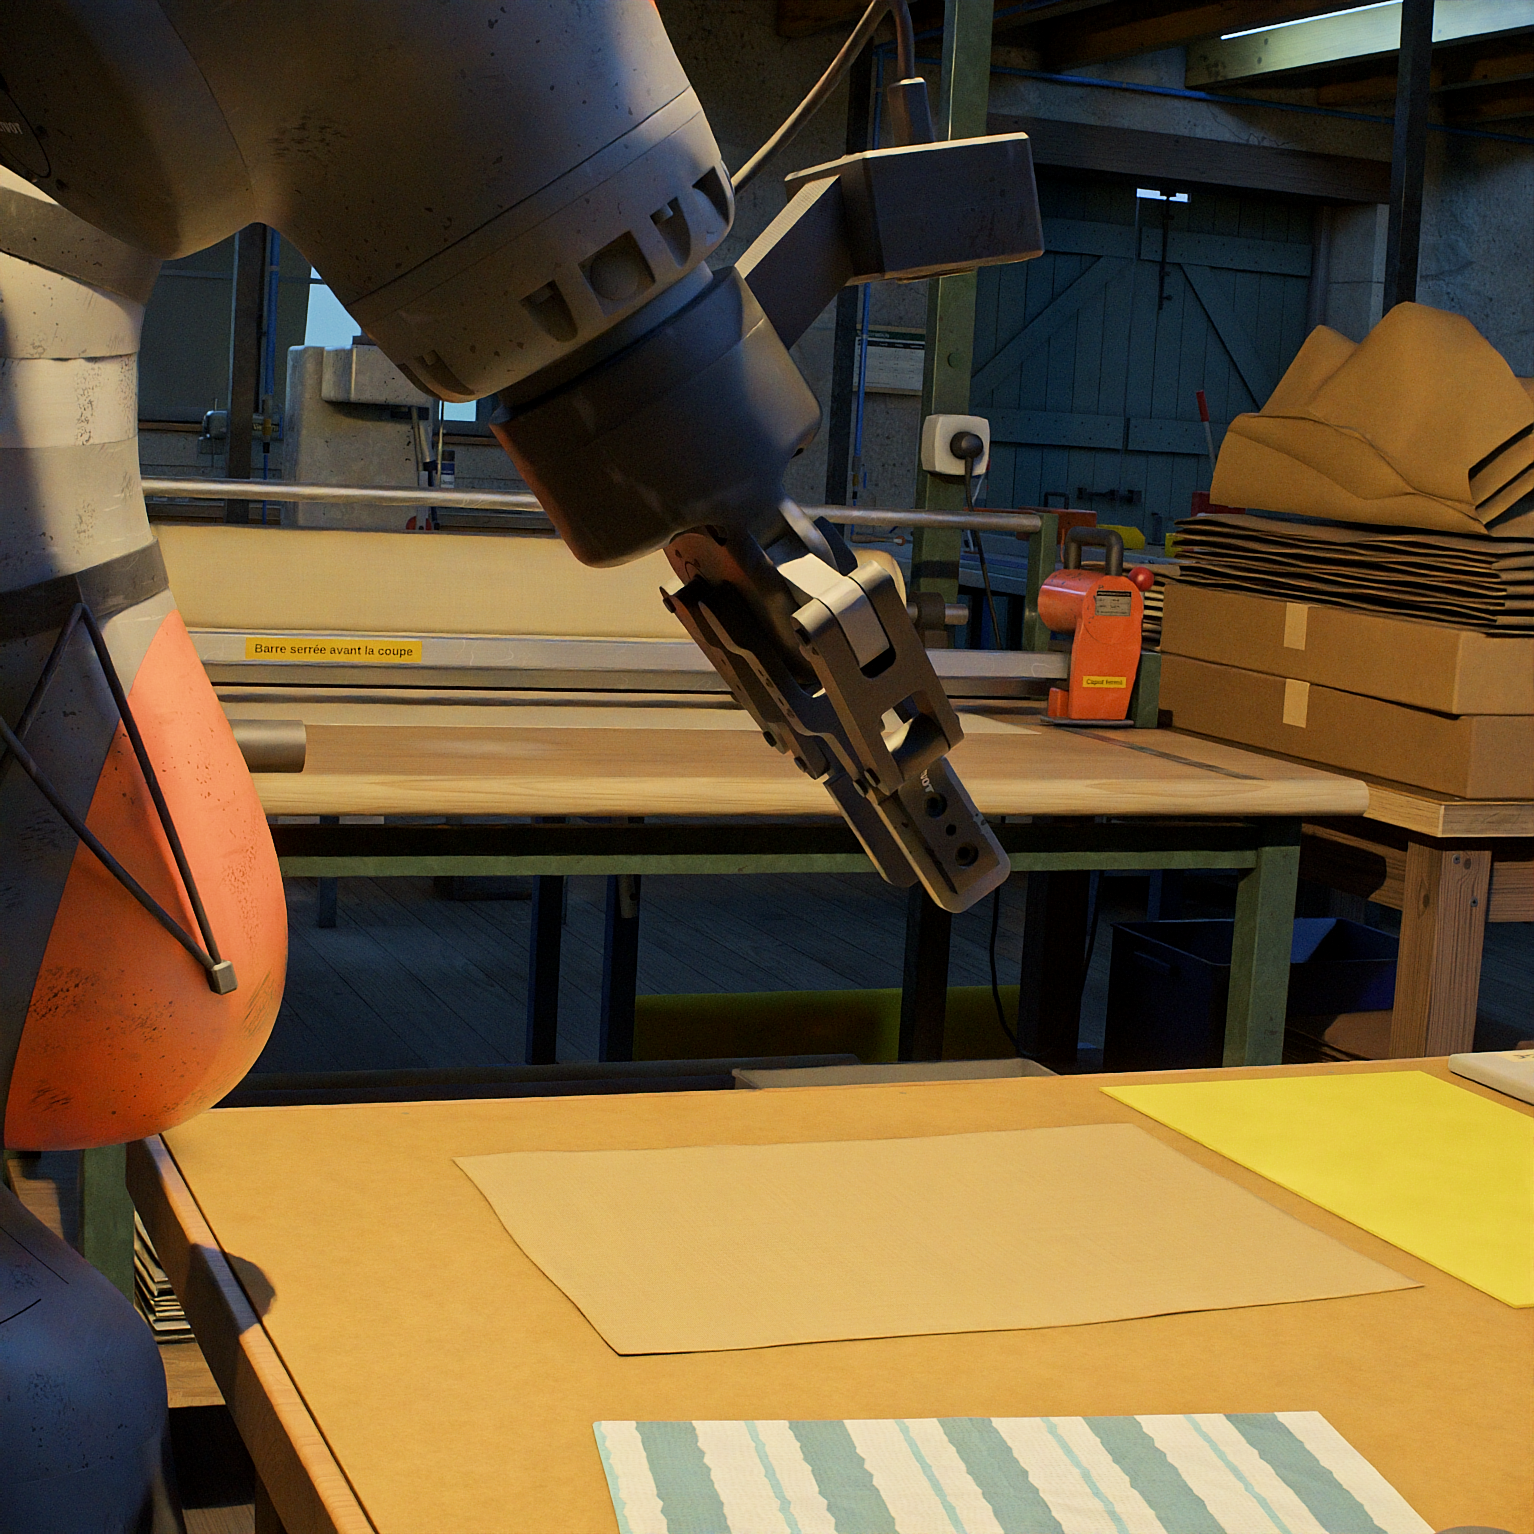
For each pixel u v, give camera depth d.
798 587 0.638
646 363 0.633
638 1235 1.242
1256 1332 1.152
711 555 0.667
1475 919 2.971
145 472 8.913
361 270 0.623
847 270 0.670
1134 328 10.680
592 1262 1.196
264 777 2.429
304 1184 1.292
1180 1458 0.997
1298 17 8.363
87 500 0.970
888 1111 1.504
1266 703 3.308
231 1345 1.093
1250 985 2.938
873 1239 1.256
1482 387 3.092
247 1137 1.369
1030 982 3.892
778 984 5.751
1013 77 9.899
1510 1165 1.445
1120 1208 1.331
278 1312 1.105
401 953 5.839
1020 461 10.571
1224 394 10.876
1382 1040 3.369
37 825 0.963
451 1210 1.266
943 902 0.689
